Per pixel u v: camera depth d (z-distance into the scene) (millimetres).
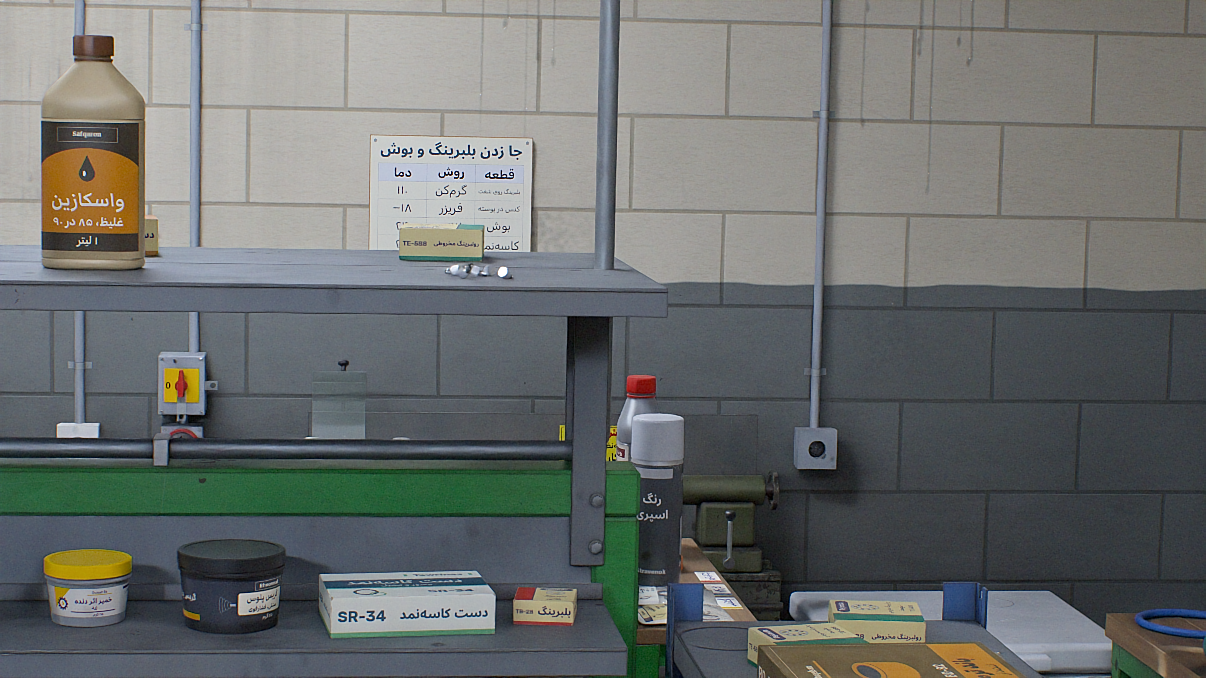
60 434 4748
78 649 2143
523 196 4843
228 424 4835
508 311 2194
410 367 4866
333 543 2410
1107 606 5101
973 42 4928
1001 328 5004
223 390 4826
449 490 2414
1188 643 4176
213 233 4788
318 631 2238
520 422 4814
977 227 4974
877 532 5022
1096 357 5036
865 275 4957
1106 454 5063
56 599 2232
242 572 2208
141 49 4731
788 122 4901
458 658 2185
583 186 4866
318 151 4795
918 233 4960
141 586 2350
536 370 4897
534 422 4818
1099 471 5065
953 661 2050
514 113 4833
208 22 4741
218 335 4812
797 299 4945
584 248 4881
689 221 4900
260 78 4765
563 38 4828
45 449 2386
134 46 4729
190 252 2544
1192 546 5109
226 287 2162
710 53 4866
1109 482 5070
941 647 2102
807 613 4750
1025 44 4942
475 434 4806
